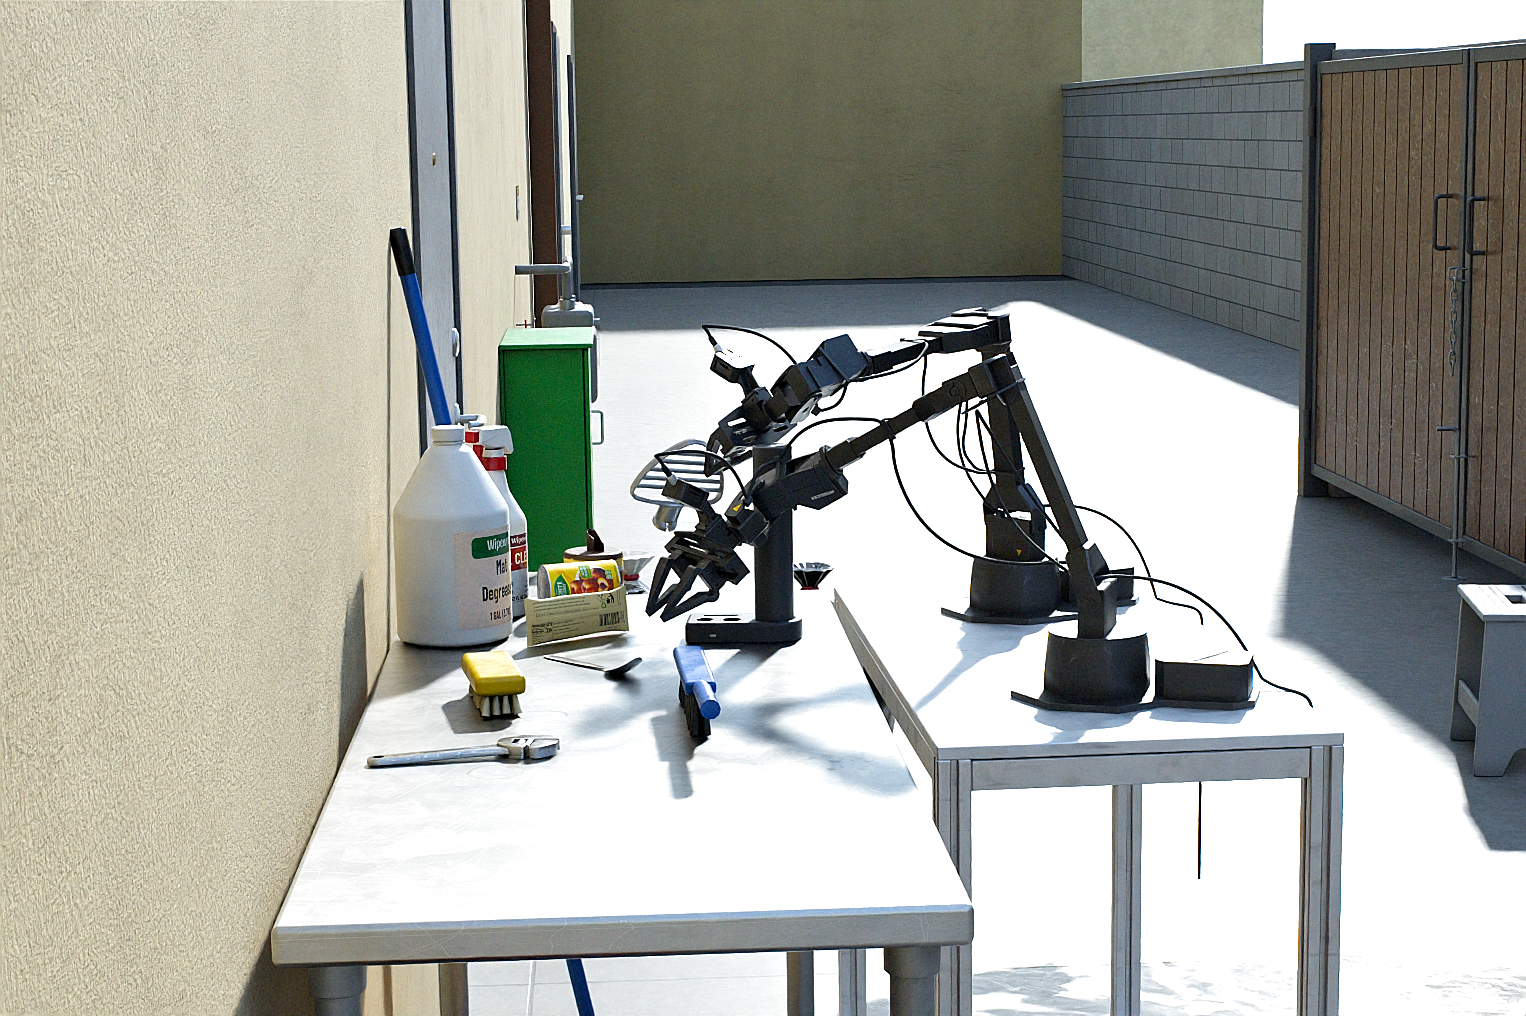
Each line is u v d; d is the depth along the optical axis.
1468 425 8.548
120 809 1.653
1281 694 3.117
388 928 2.158
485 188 6.681
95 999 1.561
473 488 3.294
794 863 2.314
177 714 1.874
